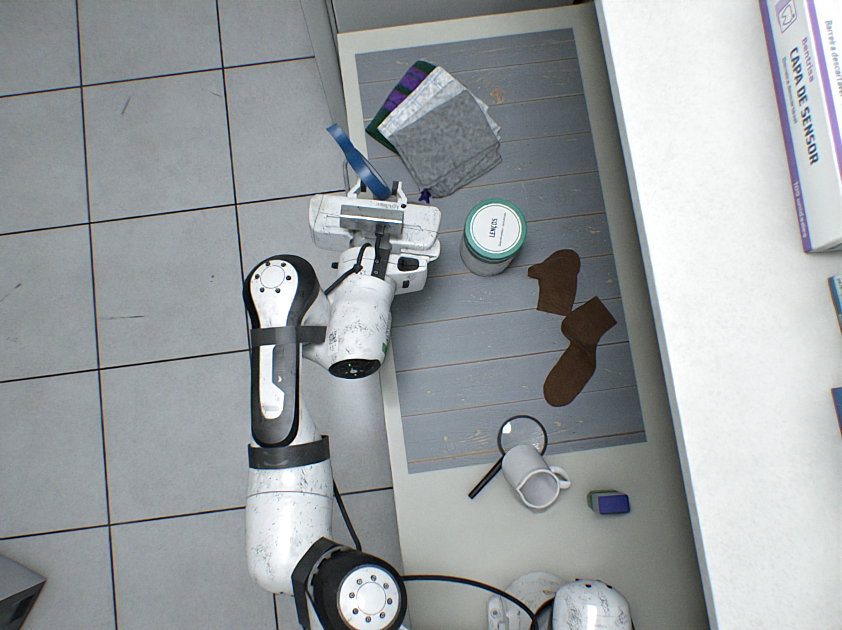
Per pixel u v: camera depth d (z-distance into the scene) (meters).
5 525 2.020
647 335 1.316
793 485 0.573
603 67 1.397
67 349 2.097
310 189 2.170
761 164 0.614
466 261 1.293
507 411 1.294
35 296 2.121
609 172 1.364
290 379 0.877
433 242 1.058
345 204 1.074
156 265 2.135
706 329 0.593
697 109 0.622
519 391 1.299
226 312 2.113
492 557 1.256
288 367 0.881
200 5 2.265
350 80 1.394
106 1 2.268
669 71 0.628
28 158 2.187
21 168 2.182
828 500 0.571
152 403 2.072
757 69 0.628
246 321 2.109
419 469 1.278
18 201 2.166
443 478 1.277
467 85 1.390
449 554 1.257
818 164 0.569
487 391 1.299
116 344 2.099
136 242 2.146
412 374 1.304
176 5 2.265
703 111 0.622
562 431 1.288
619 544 1.259
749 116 0.621
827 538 0.567
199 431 2.060
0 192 2.171
